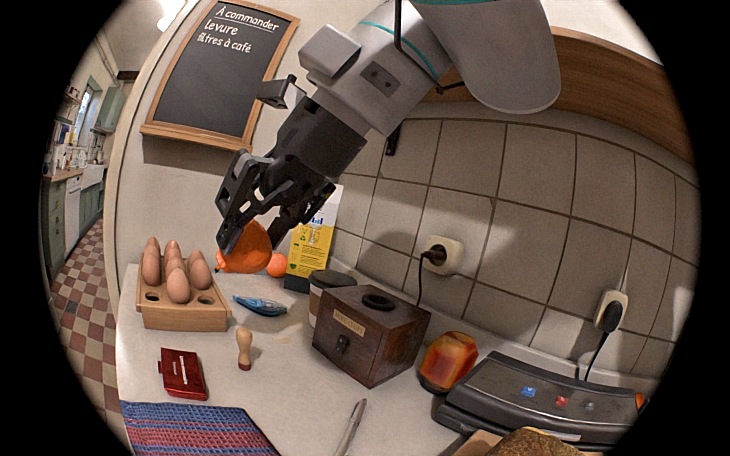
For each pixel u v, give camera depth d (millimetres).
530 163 391
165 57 319
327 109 201
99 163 1742
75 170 768
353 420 225
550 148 361
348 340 337
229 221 203
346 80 178
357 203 690
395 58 173
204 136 435
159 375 164
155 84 333
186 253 505
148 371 154
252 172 185
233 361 277
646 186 192
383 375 320
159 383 151
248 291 516
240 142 534
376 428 226
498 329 398
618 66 108
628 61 77
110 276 318
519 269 390
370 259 636
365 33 170
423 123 567
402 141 606
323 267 601
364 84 179
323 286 428
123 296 250
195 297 332
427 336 476
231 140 517
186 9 270
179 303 290
